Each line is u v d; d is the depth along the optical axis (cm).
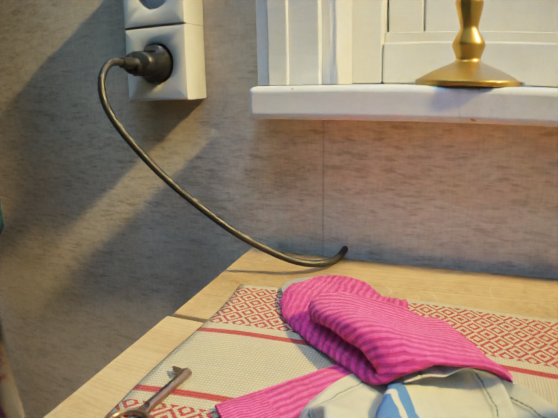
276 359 27.9
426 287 37.2
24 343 67.8
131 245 54.7
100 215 55.3
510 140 37.5
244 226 48.6
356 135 42.1
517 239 39.2
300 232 46.5
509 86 32.9
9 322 67.9
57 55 51.7
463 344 24.5
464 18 34.6
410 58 47.8
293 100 38.2
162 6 41.6
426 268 41.0
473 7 34.0
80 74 51.2
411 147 40.6
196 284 52.7
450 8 47.9
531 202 38.1
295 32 40.6
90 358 62.8
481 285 37.1
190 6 41.8
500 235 39.7
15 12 52.5
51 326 64.2
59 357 65.4
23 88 54.9
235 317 33.0
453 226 41.0
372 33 48.5
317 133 43.3
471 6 34.0
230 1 42.9
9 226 62.1
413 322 28.3
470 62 34.9
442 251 41.9
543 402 21.4
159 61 41.3
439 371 23.3
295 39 40.8
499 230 39.6
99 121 51.8
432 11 48.6
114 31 48.2
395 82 49.1
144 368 27.2
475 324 30.8
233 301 35.5
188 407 23.6
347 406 21.5
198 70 44.3
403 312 29.8
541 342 28.0
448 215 40.9
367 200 43.2
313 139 43.6
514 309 32.8
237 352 28.7
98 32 48.9
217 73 45.3
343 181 43.6
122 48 48.4
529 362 26.1
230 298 36.0
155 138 49.7
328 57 41.1
